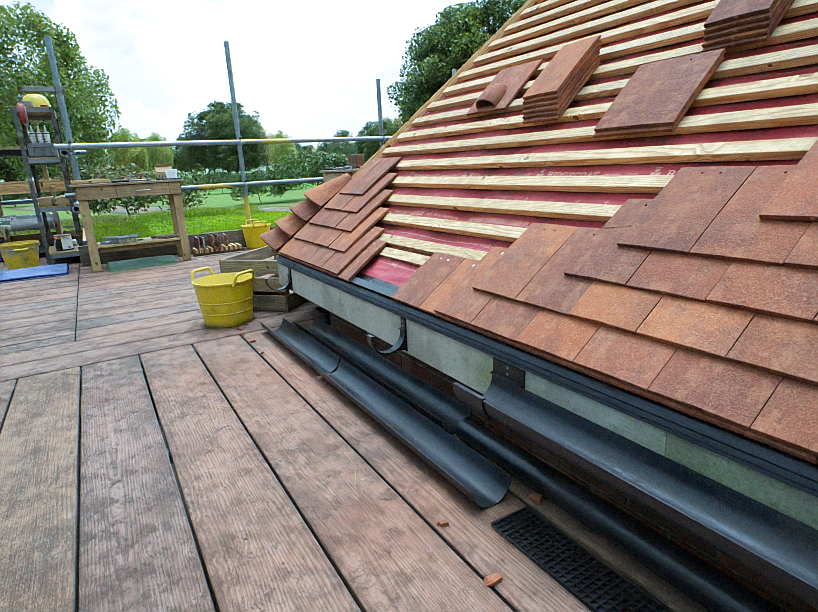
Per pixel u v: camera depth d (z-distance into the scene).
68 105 49.328
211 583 1.063
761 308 0.861
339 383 1.993
